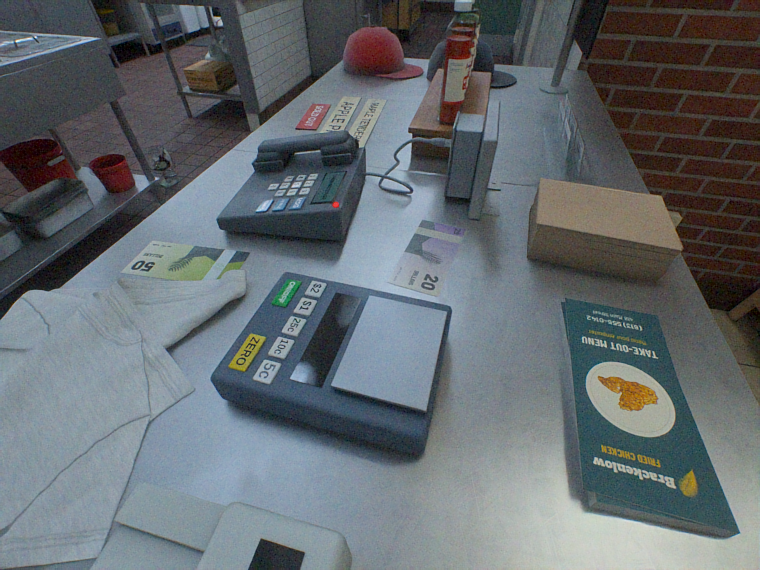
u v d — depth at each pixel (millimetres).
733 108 1140
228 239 534
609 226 459
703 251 1485
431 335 345
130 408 343
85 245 1954
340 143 577
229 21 2477
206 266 491
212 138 2931
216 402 353
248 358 333
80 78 1583
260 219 516
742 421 342
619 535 277
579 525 282
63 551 267
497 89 1026
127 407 344
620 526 281
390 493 297
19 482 297
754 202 1312
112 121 3171
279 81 3134
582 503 293
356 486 301
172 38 4910
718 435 332
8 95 1352
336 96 978
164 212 583
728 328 1572
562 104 759
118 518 244
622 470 297
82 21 3840
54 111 1508
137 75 4125
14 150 1856
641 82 1152
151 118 3223
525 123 851
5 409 325
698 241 1461
